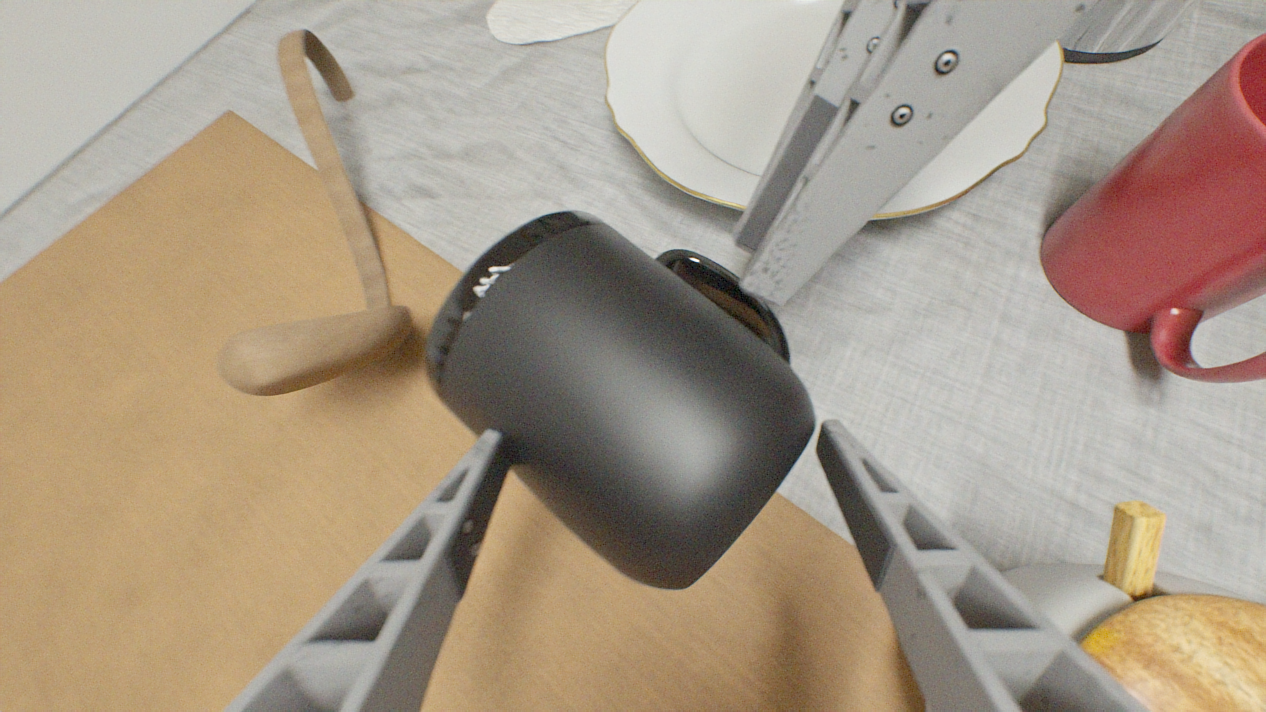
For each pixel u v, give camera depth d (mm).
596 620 197
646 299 122
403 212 305
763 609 193
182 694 203
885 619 187
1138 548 117
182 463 247
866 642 184
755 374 117
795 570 197
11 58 323
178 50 393
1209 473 198
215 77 386
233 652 208
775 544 201
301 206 312
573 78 339
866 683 179
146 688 206
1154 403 211
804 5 330
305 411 251
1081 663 68
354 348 185
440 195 308
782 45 319
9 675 214
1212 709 99
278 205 314
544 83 340
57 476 252
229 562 224
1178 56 287
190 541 230
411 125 338
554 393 114
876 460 110
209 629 213
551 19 365
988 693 65
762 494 108
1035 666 73
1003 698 64
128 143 364
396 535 93
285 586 217
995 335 231
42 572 232
